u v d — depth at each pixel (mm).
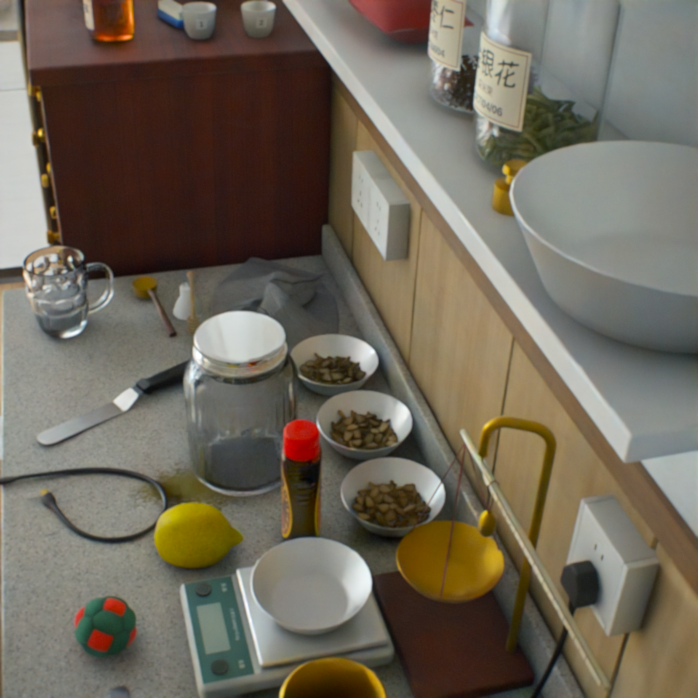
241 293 1678
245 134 1664
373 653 1070
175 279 1727
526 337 1027
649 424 502
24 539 1226
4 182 3045
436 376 1330
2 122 2940
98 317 1626
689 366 544
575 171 643
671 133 741
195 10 1640
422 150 763
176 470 1335
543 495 953
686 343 538
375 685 943
